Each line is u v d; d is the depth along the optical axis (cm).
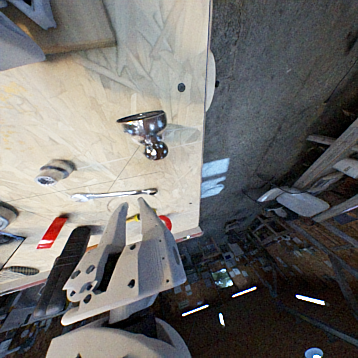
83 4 7.9
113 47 10.5
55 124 13.4
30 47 6.3
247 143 143.7
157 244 8.1
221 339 284.3
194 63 12.6
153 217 10.8
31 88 11.0
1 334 186.2
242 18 68.4
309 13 74.0
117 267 6.9
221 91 93.9
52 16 7.7
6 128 12.6
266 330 259.9
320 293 338.3
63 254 23.6
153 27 10.2
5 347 153.7
